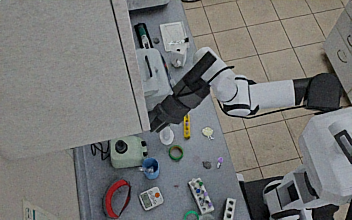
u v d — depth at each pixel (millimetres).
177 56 1664
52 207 1019
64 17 441
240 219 1403
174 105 975
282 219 1634
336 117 1073
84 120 696
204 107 1625
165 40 1787
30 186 881
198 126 1583
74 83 575
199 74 927
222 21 2993
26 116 632
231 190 1454
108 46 511
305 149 1131
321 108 1117
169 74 1623
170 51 1766
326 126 1069
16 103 587
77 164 1407
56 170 1142
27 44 469
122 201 1439
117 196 1449
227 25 2974
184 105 996
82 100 627
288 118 2587
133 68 579
